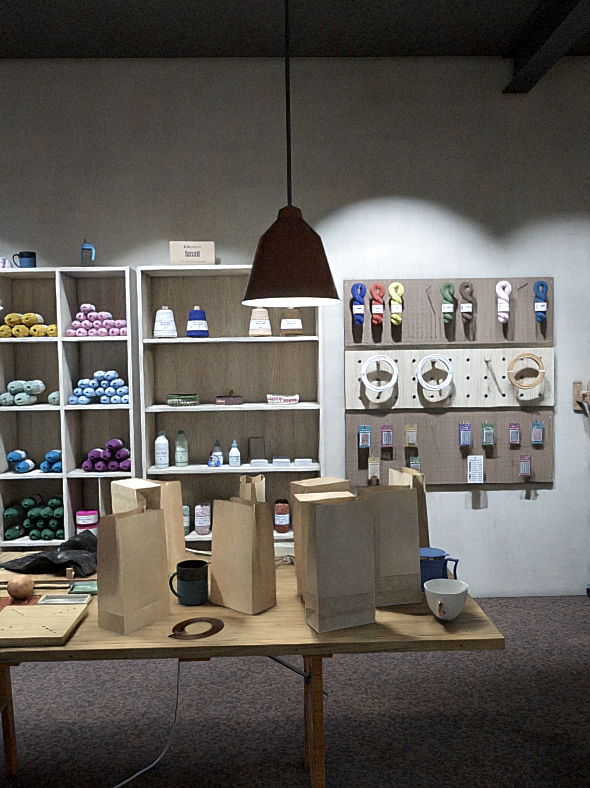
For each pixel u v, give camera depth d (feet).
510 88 12.035
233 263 12.307
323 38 11.446
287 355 12.387
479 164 12.324
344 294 12.308
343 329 12.424
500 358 12.405
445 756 7.718
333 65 12.162
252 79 12.139
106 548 5.327
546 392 12.461
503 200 12.371
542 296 12.091
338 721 8.497
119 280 12.236
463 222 12.374
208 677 9.729
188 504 12.489
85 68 12.054
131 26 10.930
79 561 6.482
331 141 12.234
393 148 12.269
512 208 12.383
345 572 5.281
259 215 12.273
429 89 12.228
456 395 12.421
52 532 11.598
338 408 12.500
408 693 9.174
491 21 10.955
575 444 12.651
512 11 10.647
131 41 11.443
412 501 5.778
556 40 10.221
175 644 5.028
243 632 5.229
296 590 6.155
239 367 12.376
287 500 12.191
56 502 11.589
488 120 12.285
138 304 11.321
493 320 12.403
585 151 12.361
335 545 5.240
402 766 7.543
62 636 5.041
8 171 12.117
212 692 9.289
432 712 8.676
